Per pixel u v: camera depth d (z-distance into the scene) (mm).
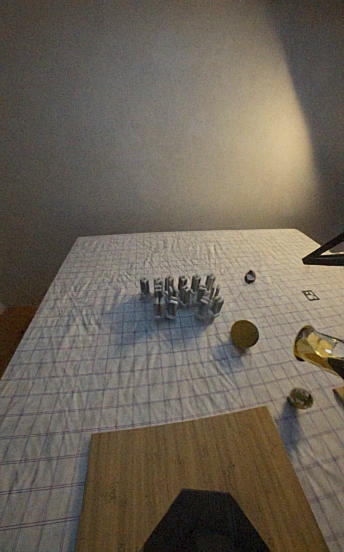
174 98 695
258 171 954
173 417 336
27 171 812
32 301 1509
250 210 1131
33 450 285
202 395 368
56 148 766
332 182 1042
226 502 234
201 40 580
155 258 778
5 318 1436
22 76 585
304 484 258
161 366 418
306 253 841
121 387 378
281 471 264
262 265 752
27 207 936
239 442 296
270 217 1186
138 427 321
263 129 808
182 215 1105
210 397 365
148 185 949
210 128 787
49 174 838
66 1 482
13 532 215
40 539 212
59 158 796
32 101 639
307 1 529
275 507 234
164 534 211
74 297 588
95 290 617
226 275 696
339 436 305
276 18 554
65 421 323
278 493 245
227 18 546
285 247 881
